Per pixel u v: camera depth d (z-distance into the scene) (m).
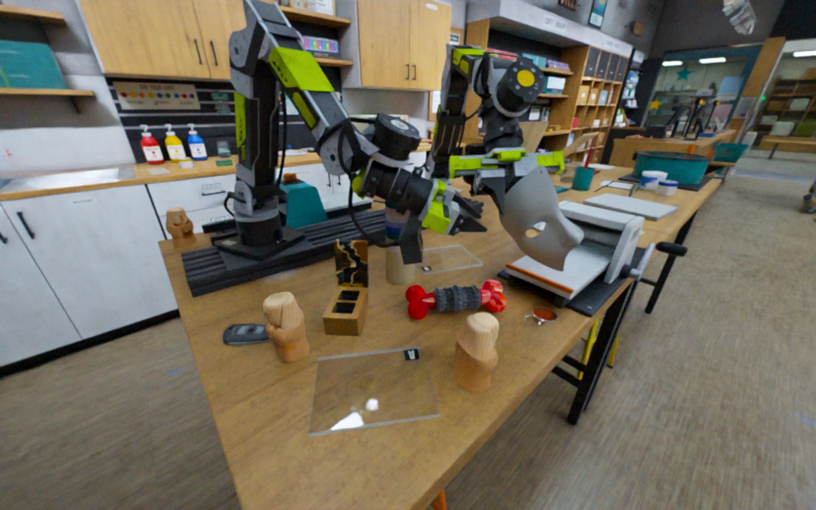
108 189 1.518
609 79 5.404
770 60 5.812
